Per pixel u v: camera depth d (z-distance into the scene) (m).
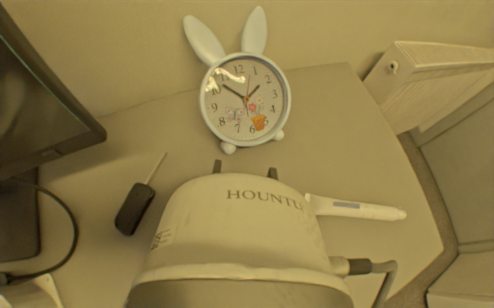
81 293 0.188
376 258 0.228
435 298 0.716
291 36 0.292
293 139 0.286
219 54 0.224
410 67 0.303
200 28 0.213
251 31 0.228
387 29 0.321
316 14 0.261
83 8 0.152
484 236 0.739
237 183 0.084
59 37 0.164
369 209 0.223
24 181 0.176
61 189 0.235
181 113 0.291
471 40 0.424
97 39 0.191
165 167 0.259
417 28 0.332
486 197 0.731
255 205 0.075
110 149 0.263
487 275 0.548
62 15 0.145
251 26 0.226
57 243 0.207
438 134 1.011
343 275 0.078
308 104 0.312
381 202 0.259
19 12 0.115
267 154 0.275
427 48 0.330
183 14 0.208
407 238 0.239
